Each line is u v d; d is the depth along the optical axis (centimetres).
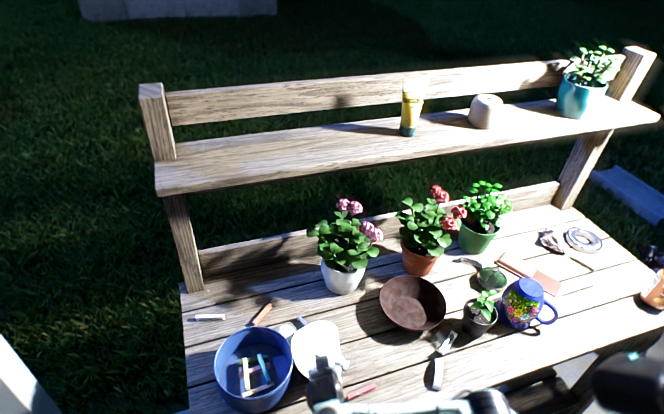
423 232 116.9
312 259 124.6
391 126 102.8
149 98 76.8
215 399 90.4
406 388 95.0
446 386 95.9
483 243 125.6
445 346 102.4
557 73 114.5
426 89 93.7
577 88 106.9
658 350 206.2
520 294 104.0
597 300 118.8
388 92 99.6
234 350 98.1
